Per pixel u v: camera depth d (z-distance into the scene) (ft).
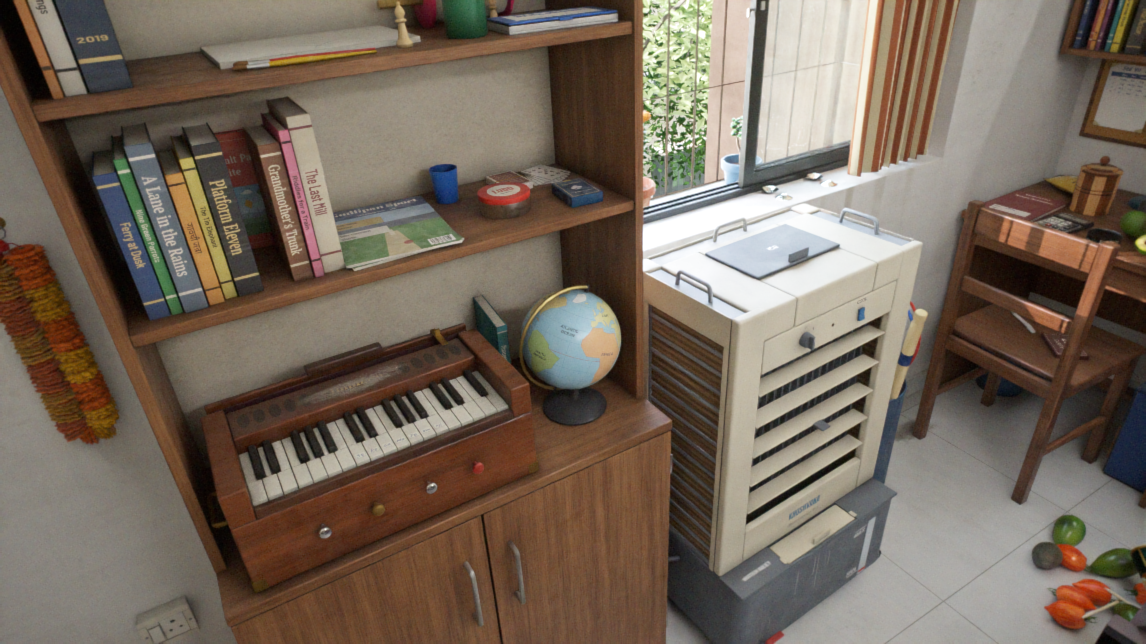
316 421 3.919
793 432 5.258
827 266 4.916
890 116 6.723
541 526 4.444
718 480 5.037
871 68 6.274
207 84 2.832
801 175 6.945
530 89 4.582
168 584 4.733
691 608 5.980
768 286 4.706
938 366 7.694
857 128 6.567
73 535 4.271
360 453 3.710
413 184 4.439
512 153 4.705
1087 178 7.336
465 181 4.613
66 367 3.733
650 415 4.738
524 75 4.521
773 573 5.459
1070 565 6.465
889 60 6.310
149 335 3.108
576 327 4.286
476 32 3.461
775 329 4.552
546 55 4.543
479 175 4.647
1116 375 7.223
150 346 3.760
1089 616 5.959
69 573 4.355
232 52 3.290
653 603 5.485
